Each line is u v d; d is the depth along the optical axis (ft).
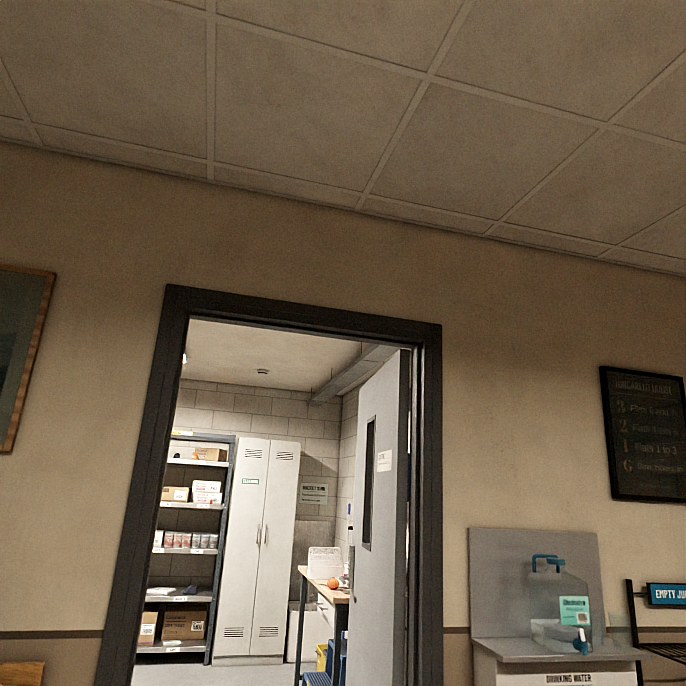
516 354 6.788
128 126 5.377
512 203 6.341
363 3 3.873
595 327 7.279
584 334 7.190
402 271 6.669
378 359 11.131
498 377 6.613
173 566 15.134
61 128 5.468
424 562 5.645
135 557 4.909
